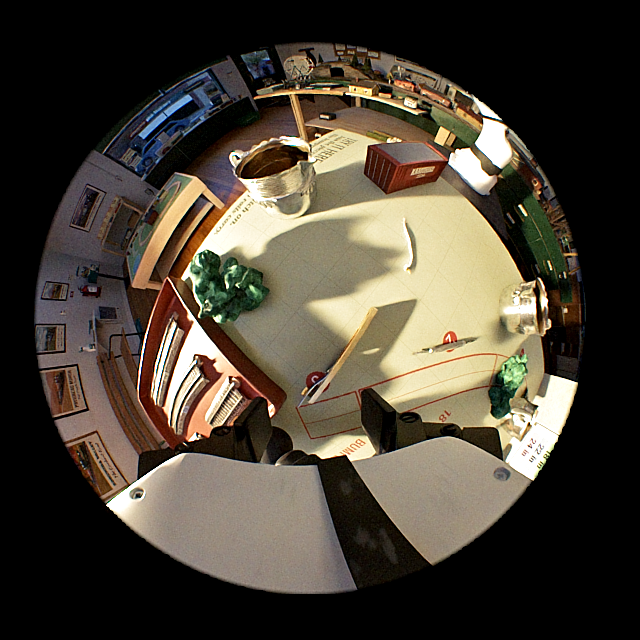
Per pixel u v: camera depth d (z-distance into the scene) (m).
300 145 0.098
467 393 0.133
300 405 0.169
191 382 0.180
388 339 0.155
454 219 0.137
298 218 0.171
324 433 0.164
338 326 0.163
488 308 0.129
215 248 0.189
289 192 0.120
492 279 0.126
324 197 0.166
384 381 0.155
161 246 0.870
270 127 1.145
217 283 0.160
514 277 0.111
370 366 0.158
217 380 0.182
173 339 0.186
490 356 0.126
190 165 1.383
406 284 0.152
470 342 0.131
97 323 0.725
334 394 0.163
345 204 0.162
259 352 0.176
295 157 0.121
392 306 0.155
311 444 0.166
